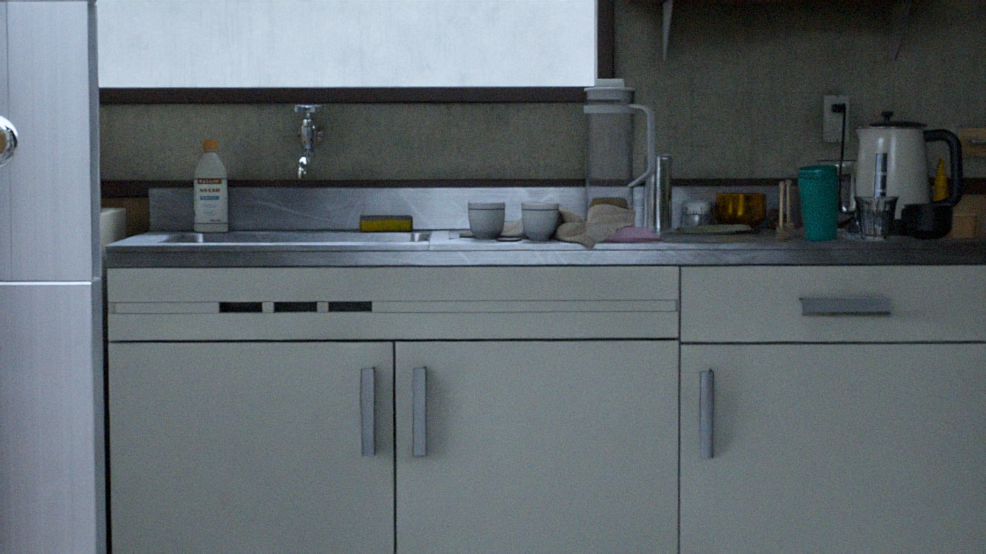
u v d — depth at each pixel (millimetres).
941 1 4228
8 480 1055
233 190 4193
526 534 3731
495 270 3694
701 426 3687
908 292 3710
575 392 3713
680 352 3712
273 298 3692
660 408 3718
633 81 4230
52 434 1053
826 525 3739
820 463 3730
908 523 3741
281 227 4200
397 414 3711
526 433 3717
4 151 1040
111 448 3707
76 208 1045
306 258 3685
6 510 1056
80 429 1053
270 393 3704
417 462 3718
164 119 4220
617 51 4225
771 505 3734
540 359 3708
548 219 3762
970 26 4233
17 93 1040
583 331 3705
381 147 4231
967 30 4233
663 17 4206
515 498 3726
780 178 4244
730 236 3925
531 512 3728
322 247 3684
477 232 3809
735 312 3707
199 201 4126
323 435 3712
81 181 1044
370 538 3727
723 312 3707
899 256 3702
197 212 4130
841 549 3742
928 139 3973
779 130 4242
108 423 3962
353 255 3686
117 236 4075
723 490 3731
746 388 3718
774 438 3725
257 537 3723
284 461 3714
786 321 3710
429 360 3705
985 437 3731
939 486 3737
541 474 3723
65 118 1042
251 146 4227
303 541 3725
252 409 3706
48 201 1045
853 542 3742
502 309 3700
